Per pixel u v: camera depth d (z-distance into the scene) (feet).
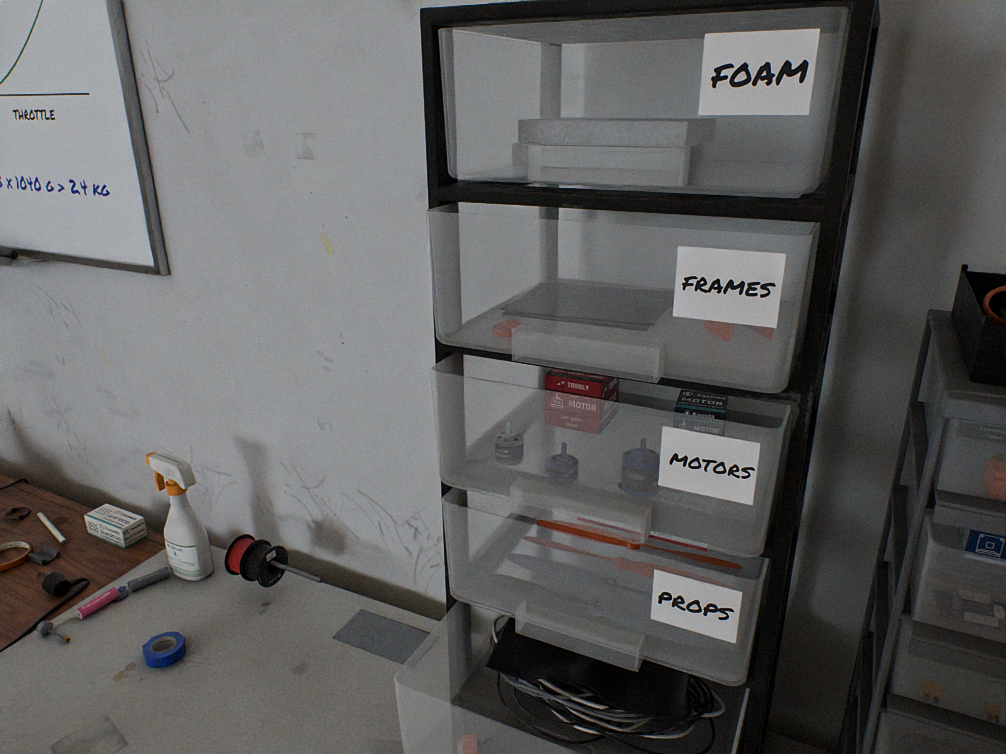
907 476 2.695
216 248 4.039
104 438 5.210
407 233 3.402
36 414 5.555
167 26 3.688
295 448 4.266
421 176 3.266
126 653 3.641
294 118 3.497
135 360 4.732
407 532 4.048
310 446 4.199
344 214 3.541
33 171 4.523
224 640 3.723
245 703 3.332
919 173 2.373
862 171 2.447
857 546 2.869
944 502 1.718
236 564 3.934
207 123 3.772
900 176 2.401
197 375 4.479
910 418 2.329
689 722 2.315
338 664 3.558
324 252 3.678
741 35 1.536
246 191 3.796
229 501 4.743
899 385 2.607
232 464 4.601
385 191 3.384
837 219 1.582
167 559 4.386
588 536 2.668
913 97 2.315
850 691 2.857
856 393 2.686
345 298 3.711
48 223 4.623
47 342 5.158
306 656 3.611
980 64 2.209
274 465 4.408
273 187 3.700
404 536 4.070
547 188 1.924
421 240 3.377
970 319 1.880
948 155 2.321
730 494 1.765
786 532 1.870
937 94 2.283
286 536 4.577
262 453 4.425
